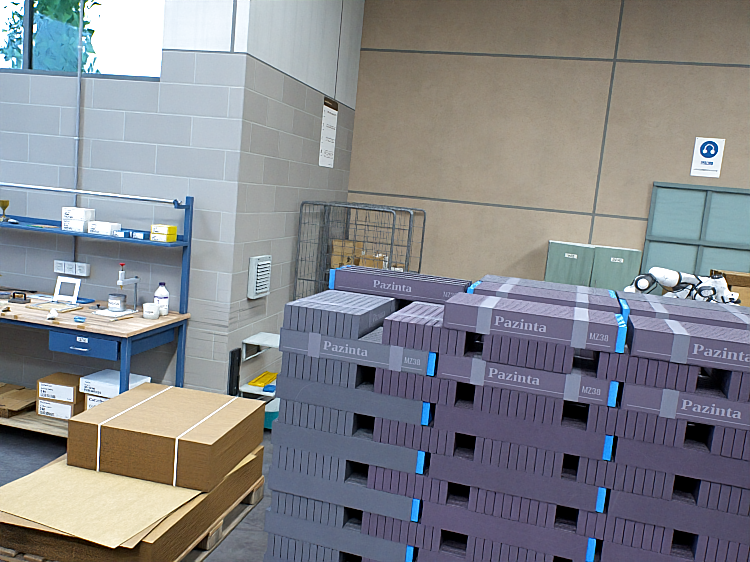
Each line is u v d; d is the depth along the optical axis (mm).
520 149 6417
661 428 1382
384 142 6728
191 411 3587
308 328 1593
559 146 6328
